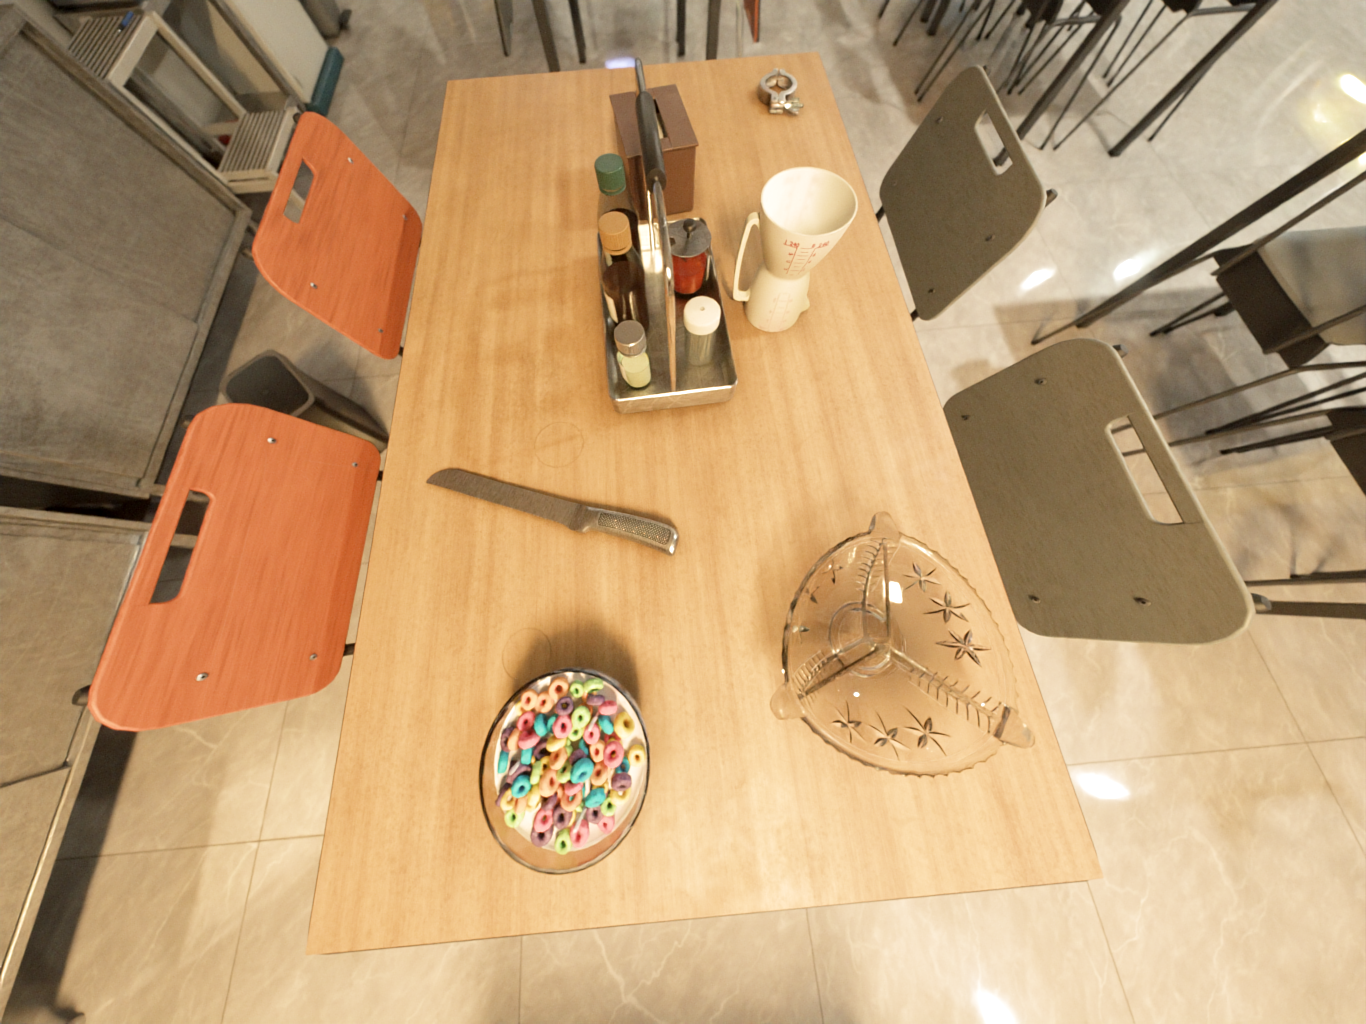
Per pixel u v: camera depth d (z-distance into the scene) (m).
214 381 1.328
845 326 0.445
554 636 0.345
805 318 0.449
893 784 0.305
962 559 0.359
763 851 0.294
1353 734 0.939
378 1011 0.817
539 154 0.549
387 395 1.296
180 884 0.892
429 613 0.354
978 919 0.845
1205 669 0.989
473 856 0.296
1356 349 1.278
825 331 0.443
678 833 0.298
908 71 1.793
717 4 1.067
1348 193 1.498
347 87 1.841
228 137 1.533
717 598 0.353
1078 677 0.989
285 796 0.942
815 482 0.386
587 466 0.396
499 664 0.339
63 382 0.907
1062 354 0.390
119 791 0.953
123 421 1.002
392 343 0.573
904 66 1.806
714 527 0.374
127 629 0.297
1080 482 0.379
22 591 0.790
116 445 0.985
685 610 0.350
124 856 0.911
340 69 1.877
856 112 1.709
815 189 0.350
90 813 0.939
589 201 0.517
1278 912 0.838
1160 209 1.491
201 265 1.222
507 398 0.424
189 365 1.151
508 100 0.589
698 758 0.314
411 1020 0.812
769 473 0.390
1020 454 0.432
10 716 0.763
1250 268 0.878
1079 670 0.994
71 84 0.974
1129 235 1.453
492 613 0.352
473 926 0.283
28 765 0.779
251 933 0.862
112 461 0.976
